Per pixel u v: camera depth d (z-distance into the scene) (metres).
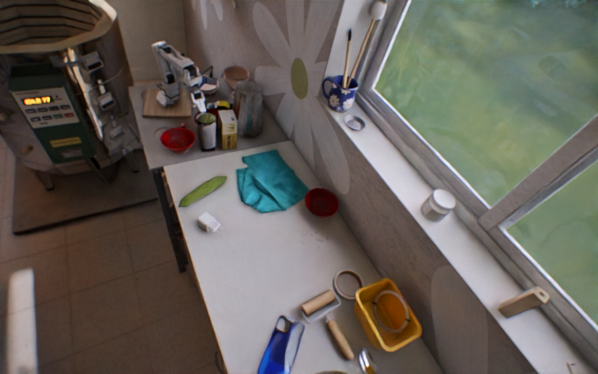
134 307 1.561
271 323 0.788
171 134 1.119
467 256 0.709
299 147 1.220
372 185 0.870
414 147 0.892
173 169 1.046
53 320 1.452
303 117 1.130
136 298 1.590
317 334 0.793
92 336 1.443
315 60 0.967
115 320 1.506
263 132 1.282
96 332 1.457
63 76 1.307
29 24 1.637
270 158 1.166
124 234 1.801
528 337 0.607
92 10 1.611
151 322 1.533
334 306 0.850
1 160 1.953
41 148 1.541
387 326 0.840
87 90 1.447
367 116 0.999
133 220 1.870
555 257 0.651
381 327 0.835
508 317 0.618
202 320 1.587
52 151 1.468
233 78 1.436
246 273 0.861
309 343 0.775
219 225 0.913
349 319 0.835
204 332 1.552
